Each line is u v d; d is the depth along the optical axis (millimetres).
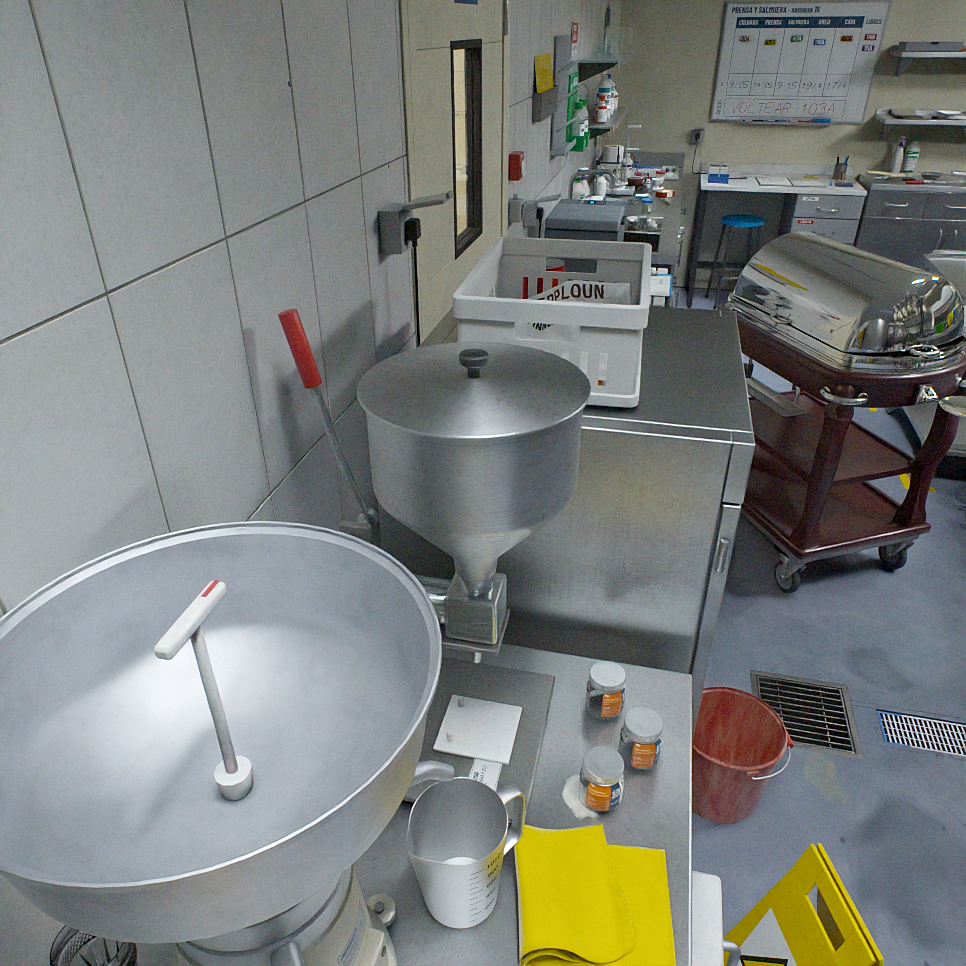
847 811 2058
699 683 1369
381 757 656
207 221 956
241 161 1014
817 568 2972
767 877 1901
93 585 686
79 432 782
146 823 637
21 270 687
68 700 675
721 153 5570
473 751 1125
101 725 683
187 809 648
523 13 2585
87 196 754
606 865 991
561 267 1530
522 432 762
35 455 729
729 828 2017
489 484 793
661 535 1229
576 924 912
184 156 896
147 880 429
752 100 5341
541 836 1007
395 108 1535
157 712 715
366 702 710
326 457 1404
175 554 725
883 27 4962
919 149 5179
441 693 1231
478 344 966
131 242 824
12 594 721
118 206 798
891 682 2458
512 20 2439
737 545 3106
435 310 1979
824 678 2475
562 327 1411
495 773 1098
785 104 5307
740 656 2563
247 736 714
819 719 2352
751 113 5382
